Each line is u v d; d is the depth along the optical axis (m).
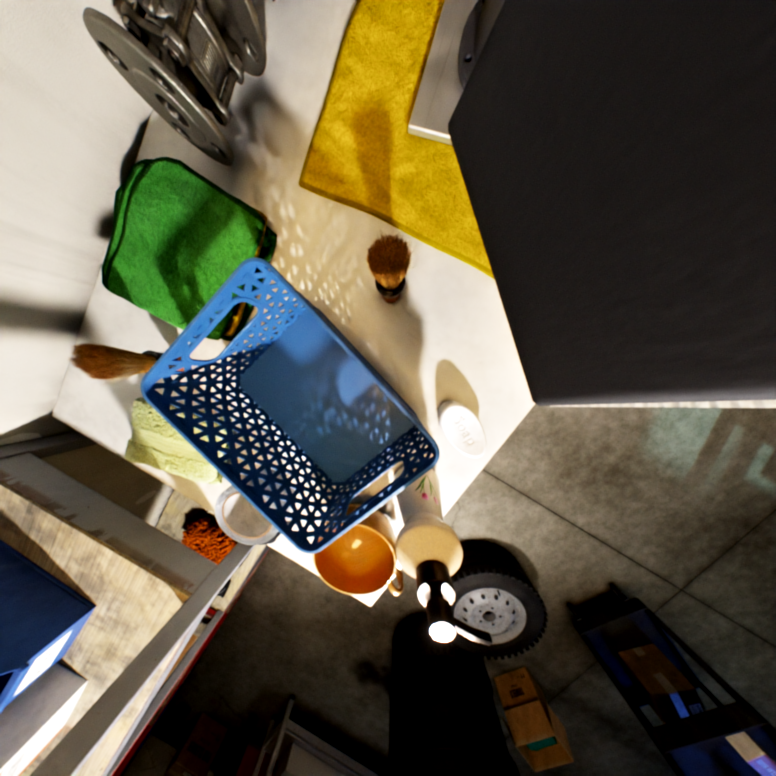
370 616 1.414
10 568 0.276
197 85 0.201
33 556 0.289
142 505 0.647
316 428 0.294
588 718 1.391
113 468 0.489
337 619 1.441
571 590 1.262
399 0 0.217
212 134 0.210
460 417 0.253
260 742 1.692
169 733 1.633
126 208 0.234
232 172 0.259
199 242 0.234
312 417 0.292
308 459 0.296
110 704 0.190
